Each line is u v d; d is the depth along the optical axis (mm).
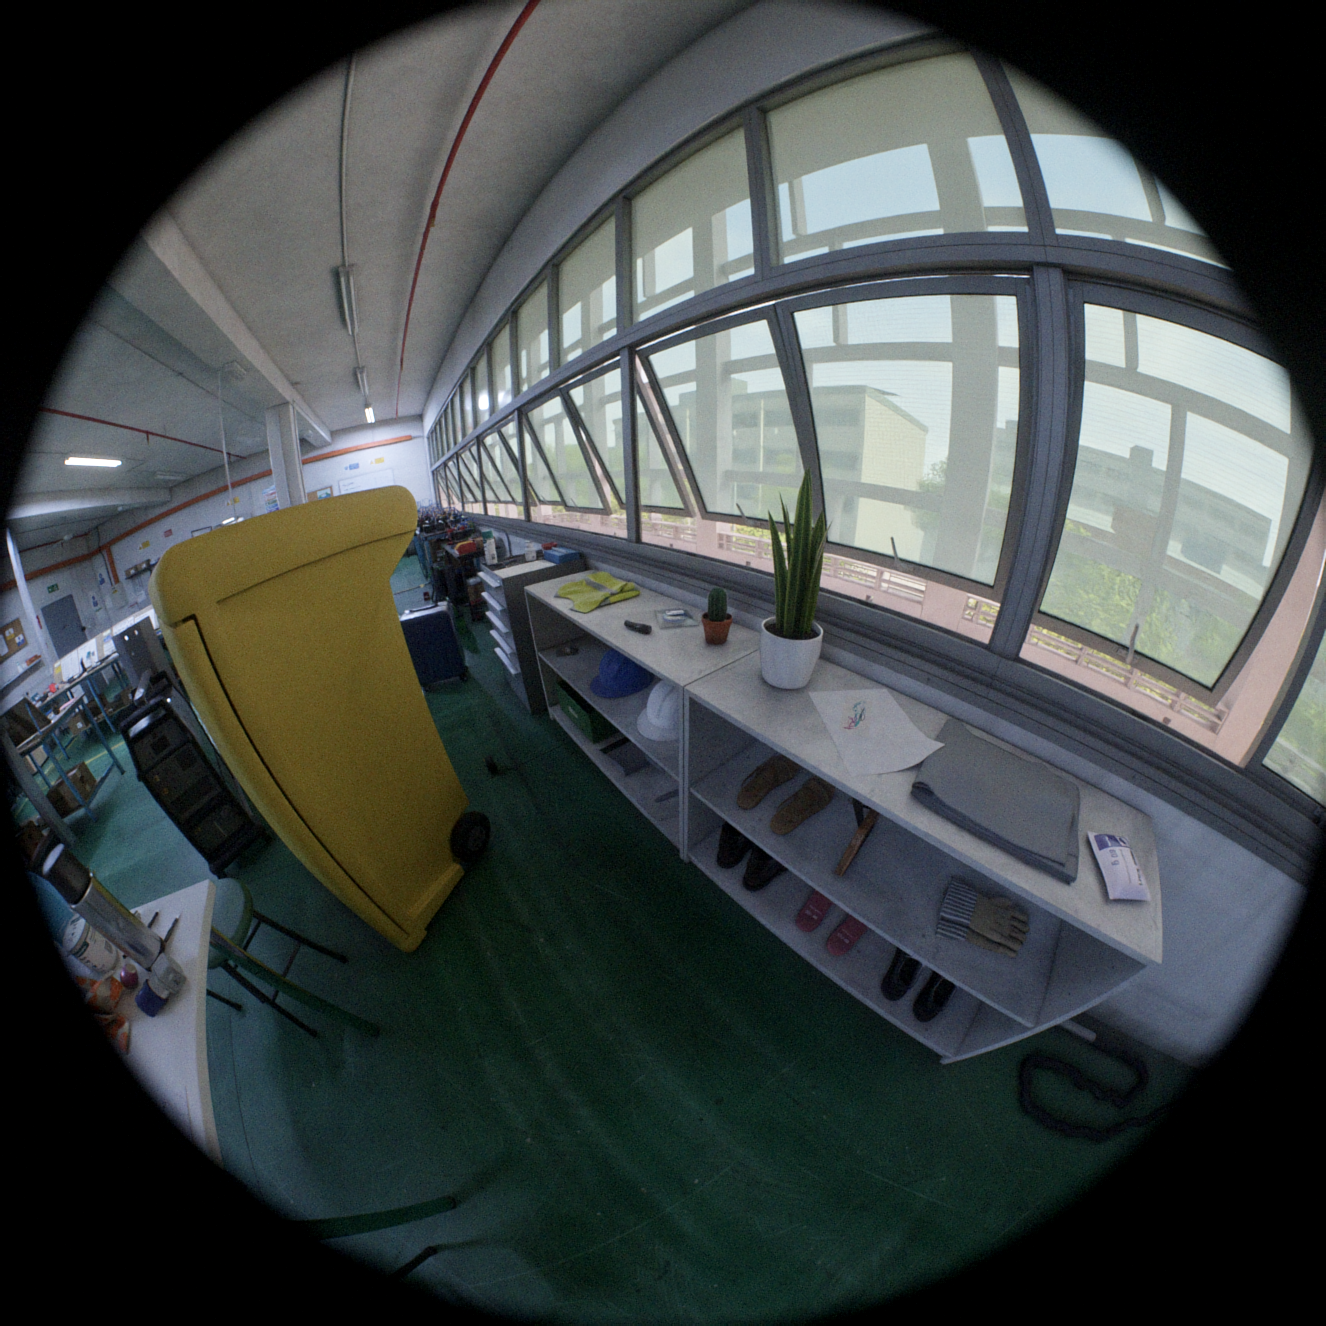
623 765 1573
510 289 1704
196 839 681
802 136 497
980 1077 407
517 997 778
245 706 444
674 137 536
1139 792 378
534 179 973
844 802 948
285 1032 418
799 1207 240
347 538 653
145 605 2934
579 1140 429
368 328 2113
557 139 696
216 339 787
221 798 823
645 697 1445
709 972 880
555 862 1231
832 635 964
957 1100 377
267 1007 453
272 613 505
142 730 505
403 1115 369
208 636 360
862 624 917
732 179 818
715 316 913
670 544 3505
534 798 1507
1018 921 508
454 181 806
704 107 401
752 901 1012
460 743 1807
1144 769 367
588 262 1547
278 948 656
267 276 751
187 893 248
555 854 1263
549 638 1824
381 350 2698
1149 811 354
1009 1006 366
